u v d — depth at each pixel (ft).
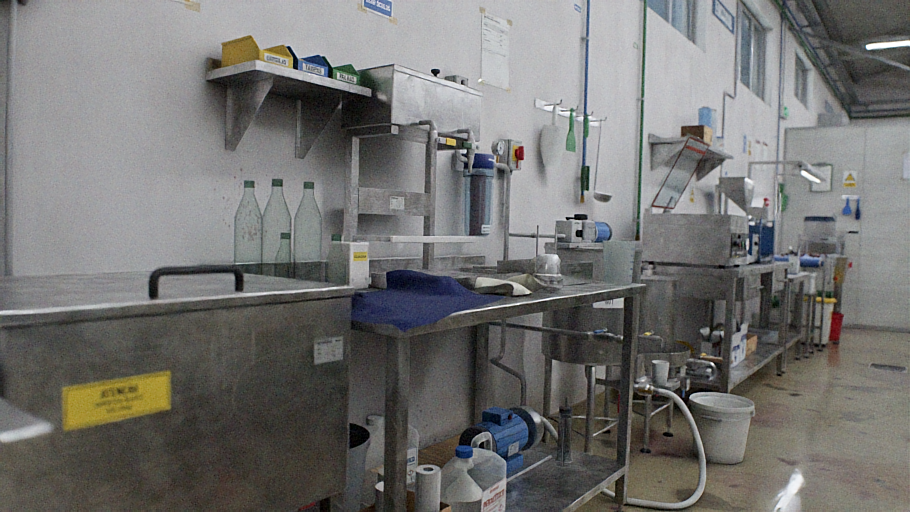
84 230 4.798
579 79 11.102
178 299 3.295
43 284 3.767
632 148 13.117
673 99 14.952
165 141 5.278
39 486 2.784
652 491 8.494
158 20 5.161
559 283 6.469
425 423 8.217
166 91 5.257
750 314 22.426
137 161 5.098
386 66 6.081
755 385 14.651
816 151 25.141
